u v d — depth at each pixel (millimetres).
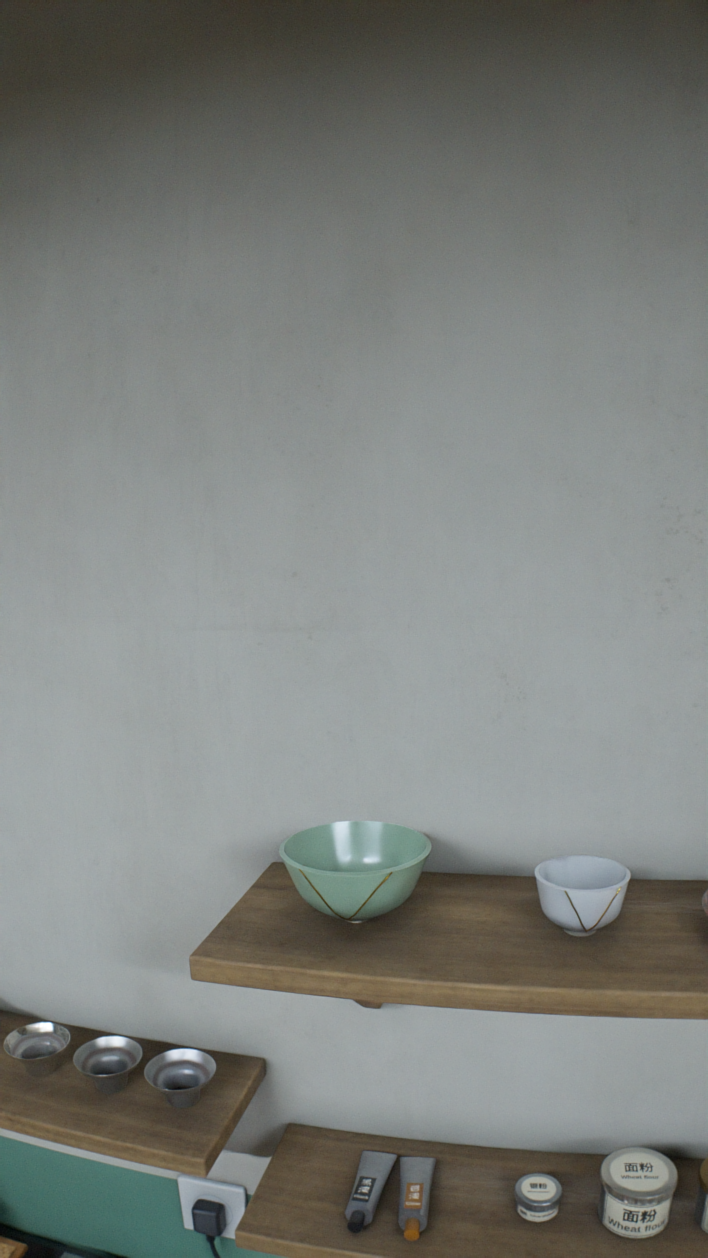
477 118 684
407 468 738
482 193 692
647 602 700
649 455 685
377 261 722
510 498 719
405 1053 805
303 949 629
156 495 800
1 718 876
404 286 719
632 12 636
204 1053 795
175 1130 723
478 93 680
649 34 636
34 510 837
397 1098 814
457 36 677
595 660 716
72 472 821
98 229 785
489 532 727
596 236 673
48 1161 950
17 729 873
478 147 687
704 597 687
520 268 692
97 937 880
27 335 817
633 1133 755
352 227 724
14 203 805
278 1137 856
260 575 783
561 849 743
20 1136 955
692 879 715
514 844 753
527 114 672
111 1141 705
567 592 716
